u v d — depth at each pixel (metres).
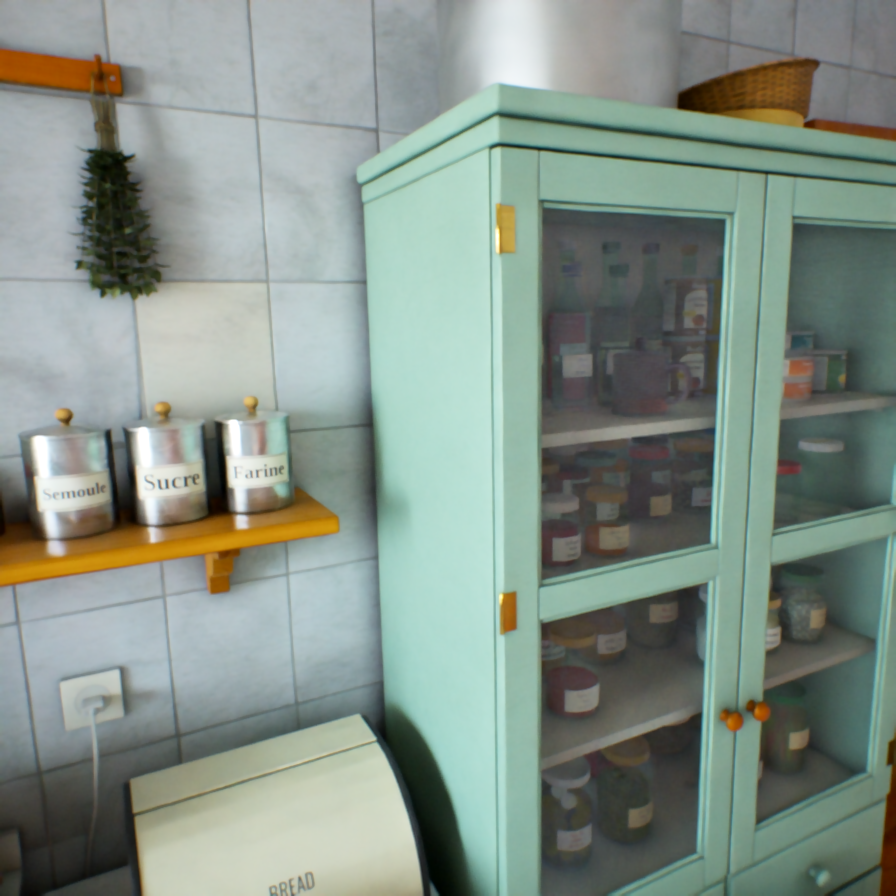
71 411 0.954
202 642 1.177
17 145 0.961
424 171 0.947
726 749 1.127
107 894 1.066
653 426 0.970
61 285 1.008
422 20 1.188
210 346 1.112
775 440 1.069
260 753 1.098
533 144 0.805
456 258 0.899
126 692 1.134
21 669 1.060
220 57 1.057
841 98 1.673
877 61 1.710
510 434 0.851
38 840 1.108
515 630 0.899
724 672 1.097
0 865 1.069
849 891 1.358
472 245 0.859
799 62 1.122
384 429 1.187
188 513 0.995
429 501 1.051
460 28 0.939
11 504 1.021
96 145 1.002
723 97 1.122
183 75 1.039
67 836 1.126
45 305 1.003
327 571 1.260
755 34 1.523
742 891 1.202
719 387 1.010
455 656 1.024
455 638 1.017
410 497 1.115
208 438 1.133
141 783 1.034
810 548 1.148
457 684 1.027
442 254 0.933
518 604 0.895
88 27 0.978
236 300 1.119
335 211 1.169
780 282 1.023
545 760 1.005
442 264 0.935
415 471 1.087
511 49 0.893
